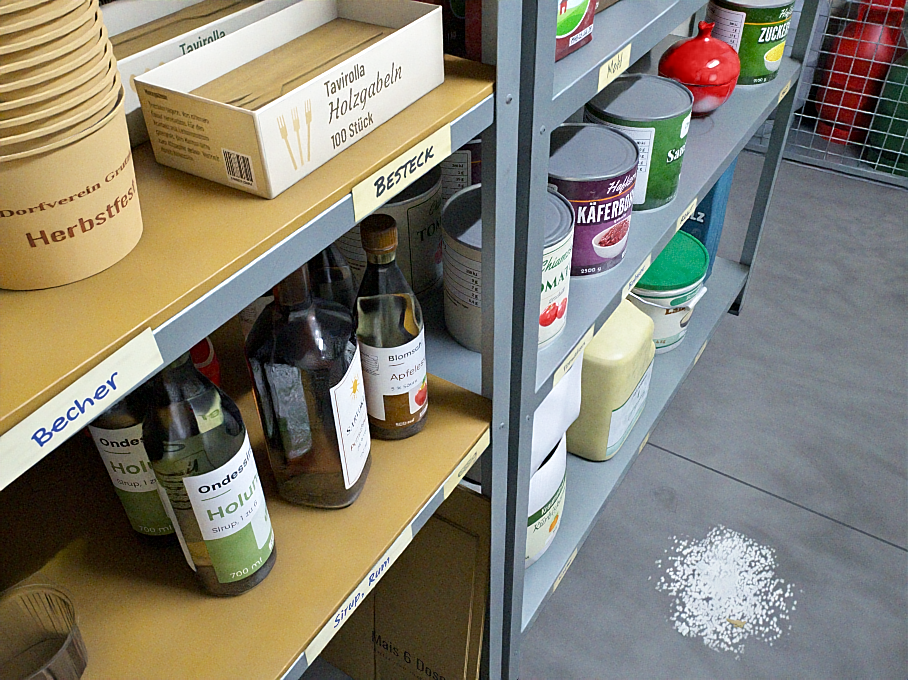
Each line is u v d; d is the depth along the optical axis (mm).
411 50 559
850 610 1423
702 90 1398
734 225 2367
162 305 407
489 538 996
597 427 1457
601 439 1474
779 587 1460
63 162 381
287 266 474
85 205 401
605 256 1083
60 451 817
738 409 1799
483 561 1023
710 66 1379
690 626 1404
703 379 1874
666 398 1644
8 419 351
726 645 1377
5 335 390
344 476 727
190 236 454
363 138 542
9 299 412
